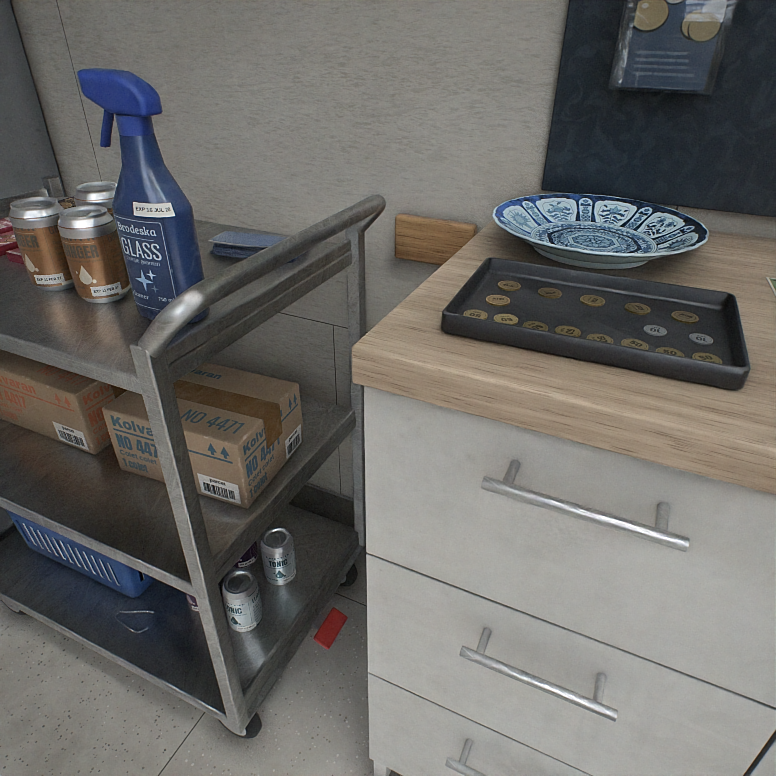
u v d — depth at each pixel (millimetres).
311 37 954
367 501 648
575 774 732
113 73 587
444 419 543
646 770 668
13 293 785
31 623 1286
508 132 896
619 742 664
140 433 916
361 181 1042
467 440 544
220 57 1042
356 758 1059
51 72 1225
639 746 653
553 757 739
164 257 661
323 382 1325
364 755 1064
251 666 1048
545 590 596
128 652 1068
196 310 556
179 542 855
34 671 1192
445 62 886
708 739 600
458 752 830
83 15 1122
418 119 945
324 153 1046
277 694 1158
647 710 618
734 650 530
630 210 812
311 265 847
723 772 615
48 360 666
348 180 1052
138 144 615
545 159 892
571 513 478
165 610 1145
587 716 666
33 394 1008
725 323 564
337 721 1115
